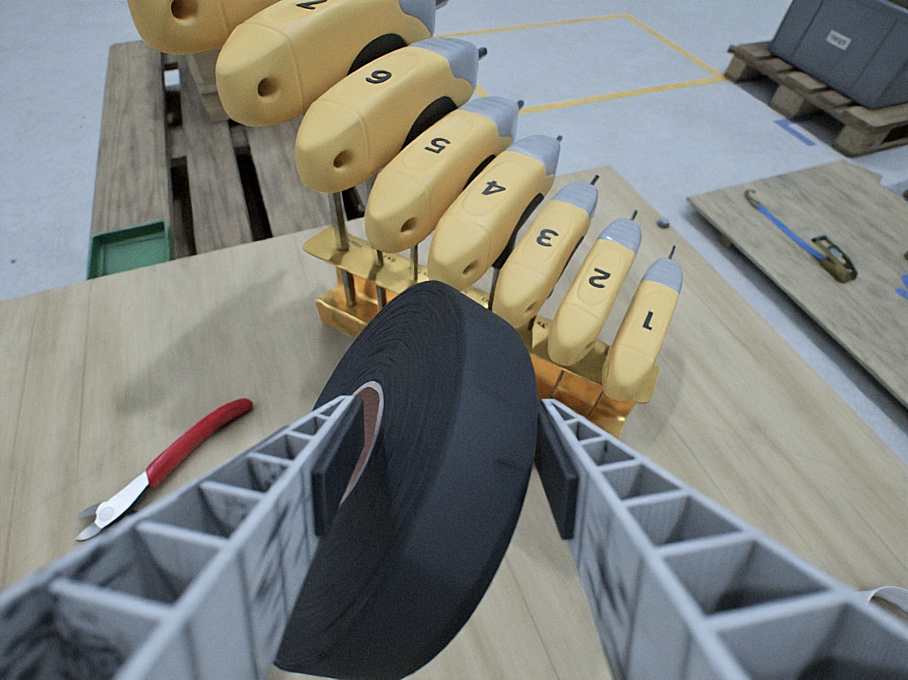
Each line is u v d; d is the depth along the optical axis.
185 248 1.053
